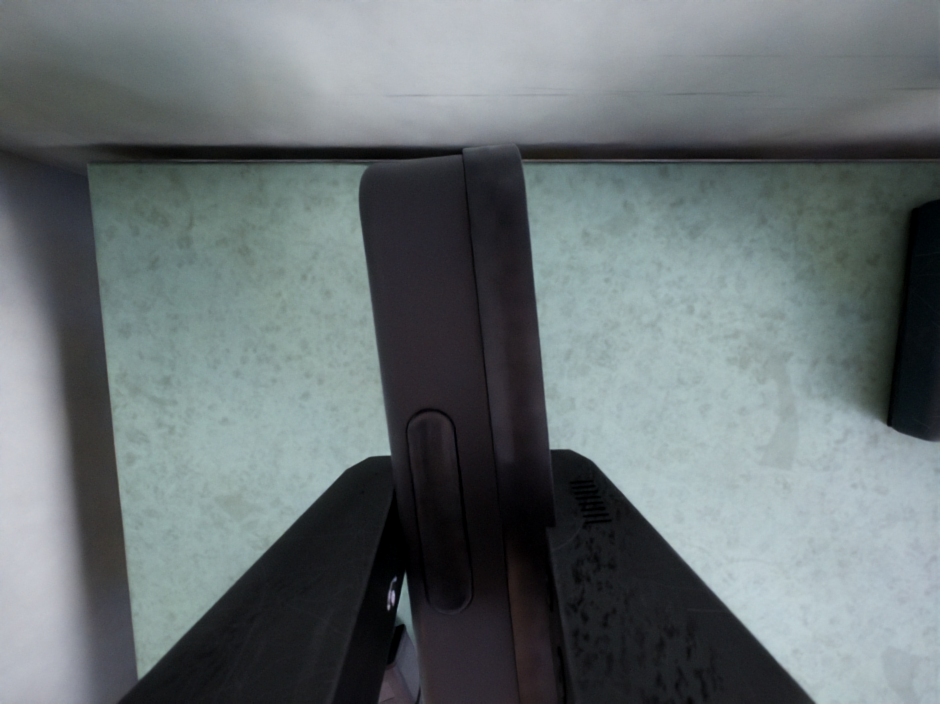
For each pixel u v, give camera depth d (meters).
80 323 0.261
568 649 0.062
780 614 0.225
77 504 0.261
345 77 0.147
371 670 0.074
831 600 0.224
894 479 0.215
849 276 0.204
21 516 0.230
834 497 0.217
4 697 0.223
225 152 0.220
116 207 0.209
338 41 0.127
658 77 0.146
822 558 0.221
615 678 0.058
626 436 0.216
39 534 0.239
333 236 0.208
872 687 0.229
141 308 0.214
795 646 0.227
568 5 0.111
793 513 0.219
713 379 0.212
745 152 0.215
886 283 0.204
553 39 0.125
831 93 0.156
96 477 0.273
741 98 0.160
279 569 0.078
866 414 0.212
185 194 0.207
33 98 0.164
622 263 0.206
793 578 0.223
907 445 0.213
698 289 0.207
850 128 0.185
